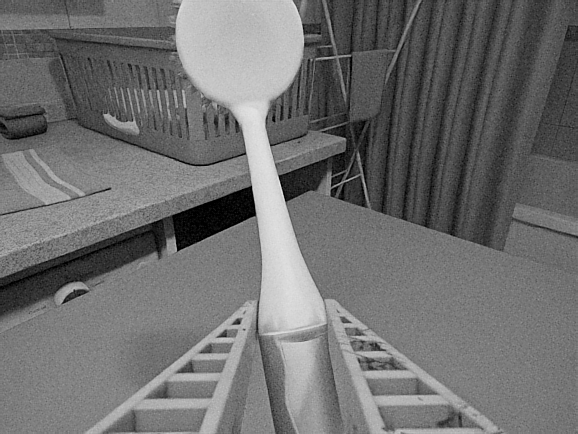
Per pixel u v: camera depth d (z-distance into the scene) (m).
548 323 0.451
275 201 0.167
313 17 1.658
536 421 0.343
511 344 0.422
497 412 0.350
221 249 0.584
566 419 0.345
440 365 0.396
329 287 0.507
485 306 0.477
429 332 0.437
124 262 0.676
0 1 0.921
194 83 0.188
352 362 0.101
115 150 0.852
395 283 0.515
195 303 0.477
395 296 0.492
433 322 0.451
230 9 0.180
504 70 1.273
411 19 1.341
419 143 1.528
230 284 0.510
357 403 0.083
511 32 1.228
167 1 1.200
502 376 0.385
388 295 0.493
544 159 1.947
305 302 0.147
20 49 0.975
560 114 1.904
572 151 1.920
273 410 0.147
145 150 0.854
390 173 1.648
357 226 0.651
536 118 1.272
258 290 0.500
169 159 0.804
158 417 0.081
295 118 0.908
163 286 0.505
